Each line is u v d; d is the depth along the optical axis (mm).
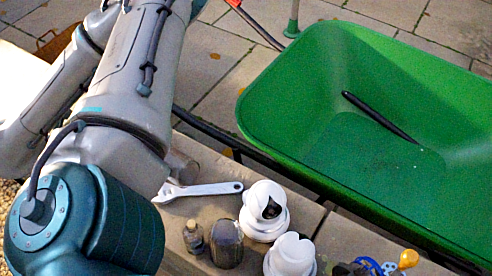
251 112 1054
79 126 292
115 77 326
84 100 314
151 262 300
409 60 1205
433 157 1225
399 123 1284
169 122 340
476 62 2078
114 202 267
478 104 1140
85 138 289
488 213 979
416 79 1214
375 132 1286
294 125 1201
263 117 1095
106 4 455
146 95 318
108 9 454
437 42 2177
